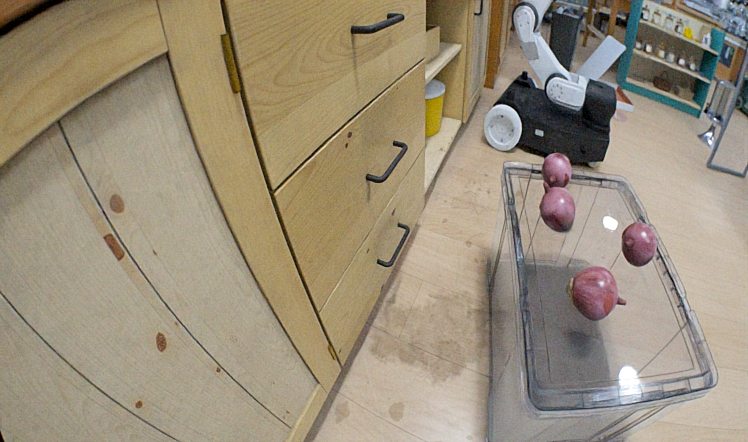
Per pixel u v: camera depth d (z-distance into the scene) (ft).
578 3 14.863
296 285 1.256
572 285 1.329
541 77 4.299
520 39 4.098
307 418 1.511
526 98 4.655
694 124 5.968
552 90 4.139
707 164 4.281
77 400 0.331
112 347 0.458
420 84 2.297
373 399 1.994
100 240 0.433
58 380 0.289
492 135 4.590
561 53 7.502
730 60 10.118
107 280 0.454
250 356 1.028
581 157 4.049
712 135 4.911
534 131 4.255
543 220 1.776
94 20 0.322
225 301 0.878
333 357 1.708
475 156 4.462
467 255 3.052
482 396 1.987
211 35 0.634
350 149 1.502
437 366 2.192
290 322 1.247
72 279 0.357
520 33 4.027
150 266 0.583
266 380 1.142
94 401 0.381
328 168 1.346
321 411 1.902
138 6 0.413
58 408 0.272
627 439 1.526
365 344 2.339
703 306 2.190
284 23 0.883
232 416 0.931
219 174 0.770
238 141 0.819
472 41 3.966
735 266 2.459
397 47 1.765
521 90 4.876
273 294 1.107
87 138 0.376
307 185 1.217
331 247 1.503
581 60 9.528
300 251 1.248
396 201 2.309
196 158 0.697
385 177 1.719
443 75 4.300
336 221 1.506
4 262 0.188
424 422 1.865
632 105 6.013
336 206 1.479
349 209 1.617
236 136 0.807
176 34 0.532
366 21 1.367
